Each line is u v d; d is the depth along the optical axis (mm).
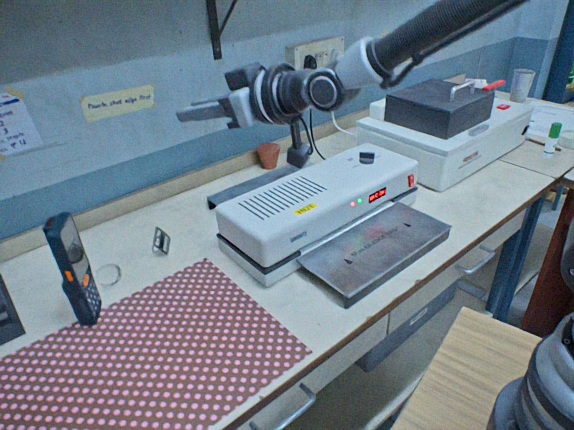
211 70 1036
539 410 449
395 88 1525
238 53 1065
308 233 793
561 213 1173
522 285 1423
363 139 1161
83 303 686
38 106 829
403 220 889
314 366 654
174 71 977
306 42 1173
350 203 842
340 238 845
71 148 899
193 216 998
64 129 876
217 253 876
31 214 899
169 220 988
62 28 805
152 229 959
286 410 709
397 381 1137
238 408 584
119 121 941
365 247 817
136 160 1002
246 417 587
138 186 1031
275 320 714
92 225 976
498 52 1899
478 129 1042
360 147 1022
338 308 733
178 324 715
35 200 893
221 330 700
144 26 898
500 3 332
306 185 876
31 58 792
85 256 705
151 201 1049
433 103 1027
